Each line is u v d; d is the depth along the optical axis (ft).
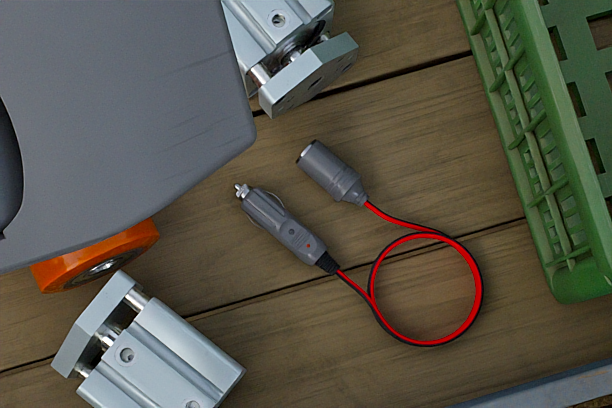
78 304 2.770
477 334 2.780
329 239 2.803
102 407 2.491
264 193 2.759
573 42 2.844
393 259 4.218
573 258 2.532
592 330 2.787
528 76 2.830
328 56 2.634
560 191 2.514
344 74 2.863
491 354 2.774
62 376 2.747
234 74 1.210
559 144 2.338
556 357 2.776
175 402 2.471
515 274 2.802
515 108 2.818
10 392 2.739
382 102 2.854
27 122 1.127
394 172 2.830
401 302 2.787
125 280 2.530
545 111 2.368
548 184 2.554
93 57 1.130
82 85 1.132
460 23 2.887
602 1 2.860
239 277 2.786
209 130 1.202
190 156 1.193
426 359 2.769
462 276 2.799
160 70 1.163
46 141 1.135
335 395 2.753
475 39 2.799
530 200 2.747
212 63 1.194
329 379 2.758
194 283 2.782
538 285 2.799
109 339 2.603
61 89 1.127
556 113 2.299
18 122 1.126
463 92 2.861
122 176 1.164
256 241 2.799
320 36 2.827
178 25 1.168
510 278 2.800
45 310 2.766
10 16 1.099
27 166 1.138
